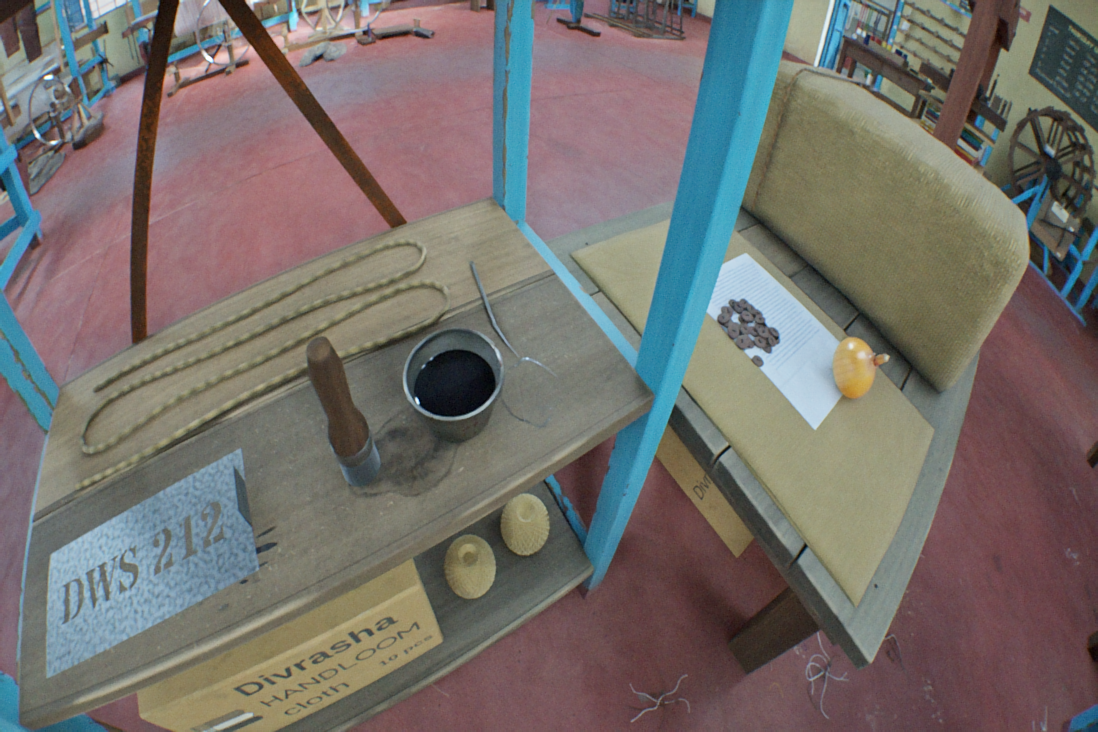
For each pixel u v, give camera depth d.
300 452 0.338
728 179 0.277
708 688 0.676
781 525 0.439
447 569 0.601
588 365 0.430
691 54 4.123
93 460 0.286
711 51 0.246
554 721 0.637
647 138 2.242
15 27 1.753
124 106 2.990
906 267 0.573
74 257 1.320
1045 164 1.927
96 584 0.219
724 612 0.768
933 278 0.533
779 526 0.438
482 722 0.626
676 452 0.923
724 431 0.514
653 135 2.285
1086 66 1.782
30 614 0.176
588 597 0.782
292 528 0.295
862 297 0.671
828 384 0.580
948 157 0.552
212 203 1.595
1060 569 0.724
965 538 0.844
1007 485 0.952
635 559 0.836
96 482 0.274
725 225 0.309
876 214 0.599
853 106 0.600
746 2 0.210
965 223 0.460
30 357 0.274
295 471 0.326
